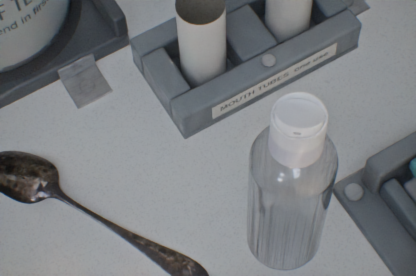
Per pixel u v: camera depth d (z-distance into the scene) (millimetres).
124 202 462
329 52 486
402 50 501
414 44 503
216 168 470
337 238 449
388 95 488
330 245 447
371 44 504
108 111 488
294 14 471
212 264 444
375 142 474
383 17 513
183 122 462
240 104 479
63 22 497
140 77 498
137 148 477
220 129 481
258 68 470
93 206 461
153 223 456
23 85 485
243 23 484
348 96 488
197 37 441
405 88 490
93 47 494
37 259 448
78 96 492
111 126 484
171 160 473
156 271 443
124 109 489
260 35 480
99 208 461
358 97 488
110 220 457
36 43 482
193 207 459
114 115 487
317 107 341
